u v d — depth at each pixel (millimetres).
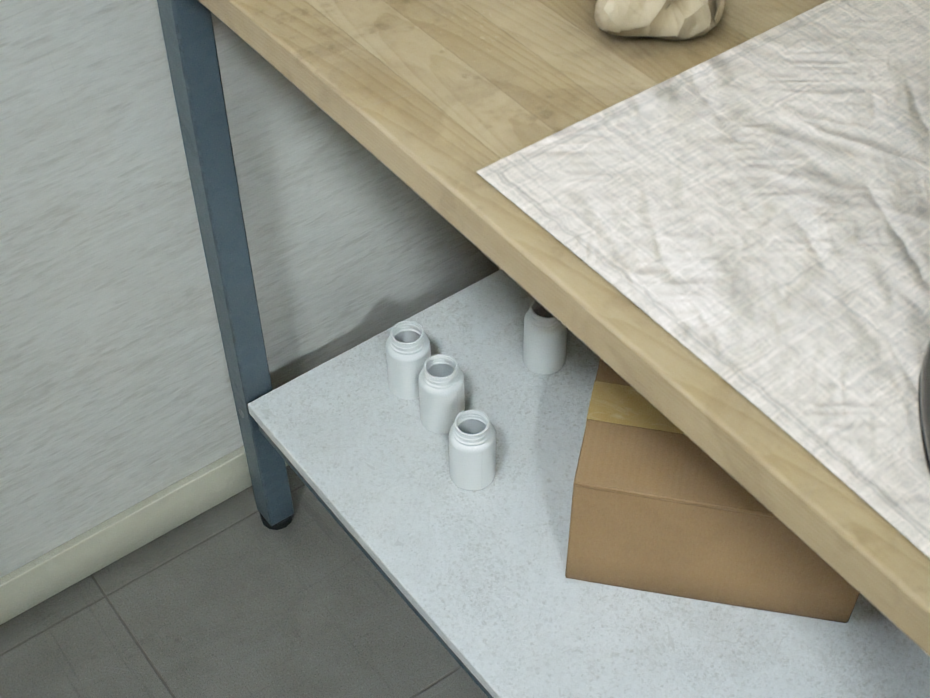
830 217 775
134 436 1563
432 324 1583
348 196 1542
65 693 1536
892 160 810
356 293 1656
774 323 718
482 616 1318
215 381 1594
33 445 1468
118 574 1650
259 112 1382
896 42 895
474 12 920
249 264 1376
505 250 775
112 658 1569
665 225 771
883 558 618
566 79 867
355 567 1657
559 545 1373
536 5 926
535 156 813
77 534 1605
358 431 1476
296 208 1501
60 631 1593
